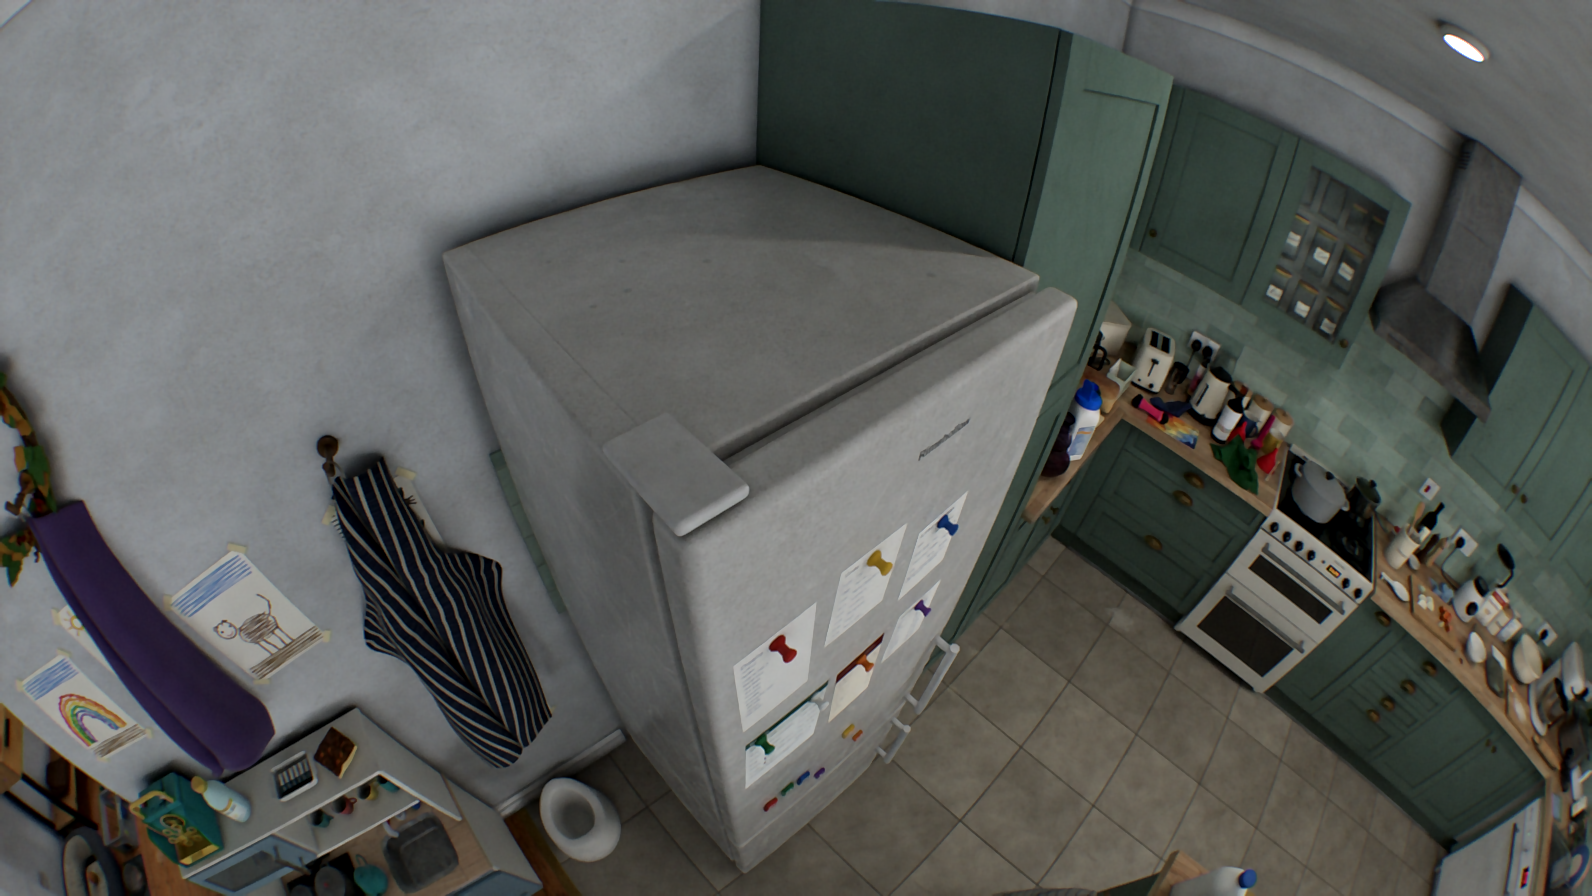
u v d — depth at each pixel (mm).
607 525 493
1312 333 1530
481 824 1296
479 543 1047
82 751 378
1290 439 1980
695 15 769
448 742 1254
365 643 931
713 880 1564
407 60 527
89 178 250
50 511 307
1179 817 1637
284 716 824
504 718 1132
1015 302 660
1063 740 1955
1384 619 1346
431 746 1212
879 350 526
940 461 580
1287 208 1426
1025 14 1304
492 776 1473
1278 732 1834
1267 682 1890
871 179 855
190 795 589
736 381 479
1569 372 557
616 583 587
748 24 840
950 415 534
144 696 457
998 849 1644
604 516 487
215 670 640
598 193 854
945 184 759
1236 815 1586
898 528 598
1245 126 1412
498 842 1323
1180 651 2228
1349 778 1550
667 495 364
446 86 588
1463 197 831
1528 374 749
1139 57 1805
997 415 640
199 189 399
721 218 769
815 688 725
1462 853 781
